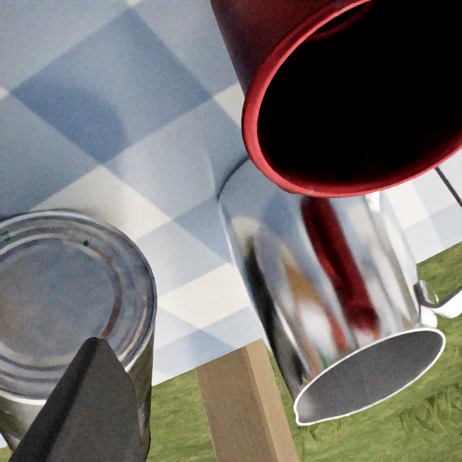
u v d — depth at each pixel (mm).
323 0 156
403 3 231
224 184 324
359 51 246
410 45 228
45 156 278
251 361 900
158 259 366
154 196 319
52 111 258
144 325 277
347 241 268
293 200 283
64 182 295
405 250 279
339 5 148
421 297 261
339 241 268
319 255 267
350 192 214
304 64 249
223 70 262
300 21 152
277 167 197
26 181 288
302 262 269
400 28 233
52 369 258
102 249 298
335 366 318
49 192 298
